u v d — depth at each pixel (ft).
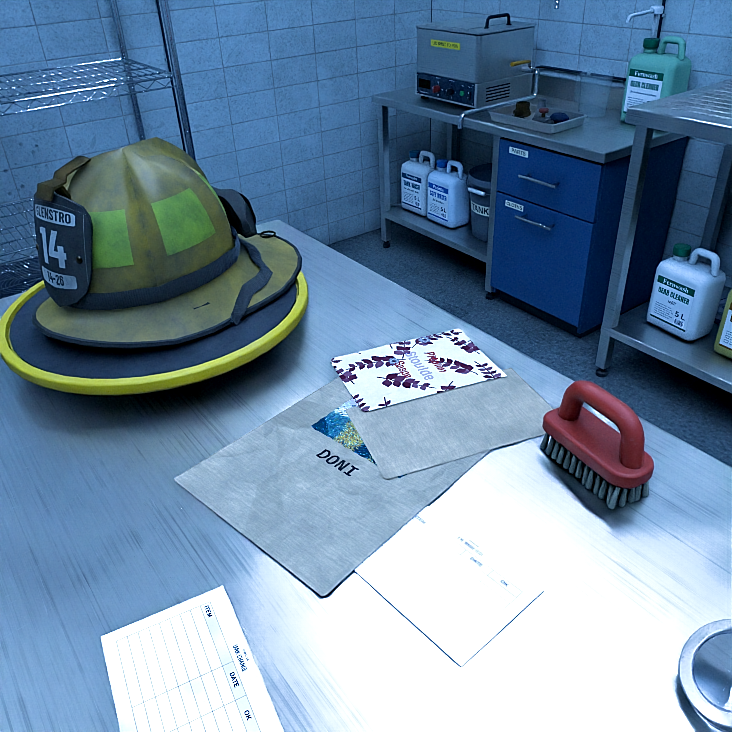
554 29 8.890
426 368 2.849
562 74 9.034
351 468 2.356
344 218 11.228
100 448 2.508
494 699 1.648
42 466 2.436
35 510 2.251
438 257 10.672
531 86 9.088
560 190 7.719
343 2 9.602
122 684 1.712
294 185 10.388
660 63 7.365
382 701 1.655
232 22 8.805
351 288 3.516
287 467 2.374
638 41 8.034
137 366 2.672
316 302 3.402
